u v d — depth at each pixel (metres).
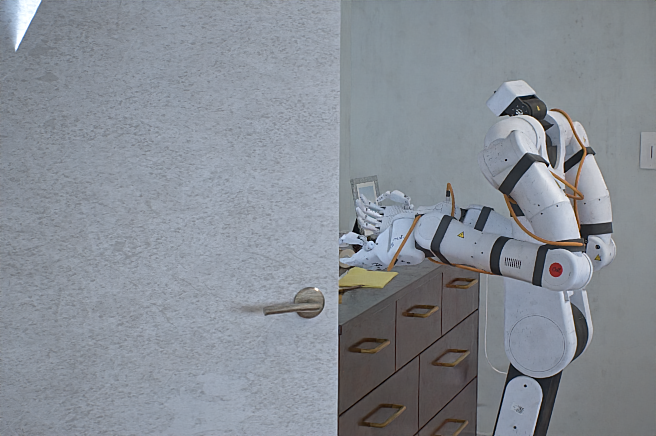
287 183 3.072
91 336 2.963
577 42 5.005
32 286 2.910
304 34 3.046
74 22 2.878
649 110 4.961
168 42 2.948
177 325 3.024
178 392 3.042
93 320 2.961
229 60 2.997
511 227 3.769
